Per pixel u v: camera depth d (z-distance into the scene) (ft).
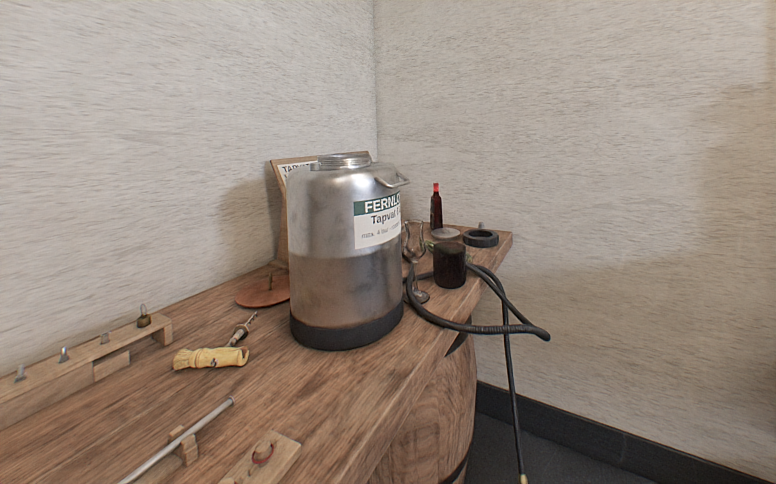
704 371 2.957
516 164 3.692
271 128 3.054
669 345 3.074
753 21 2.721
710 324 2.925
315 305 1.719
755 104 2.734
